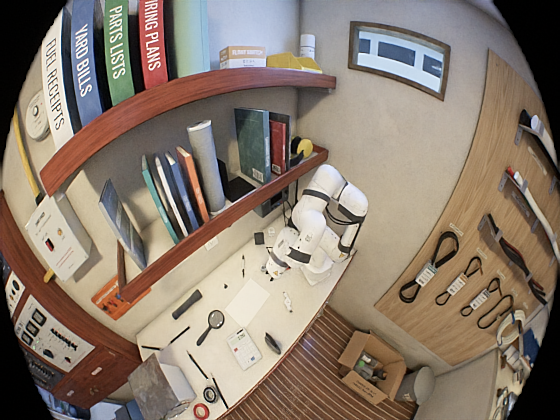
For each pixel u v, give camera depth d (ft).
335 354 3.693
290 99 2.372
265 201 1.999
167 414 0.864
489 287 0.844
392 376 2.423
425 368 2.038
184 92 0.737
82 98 0.254
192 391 1.326
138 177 1.227
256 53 1.161
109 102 0.559
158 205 1.002
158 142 1.266
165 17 0.480
